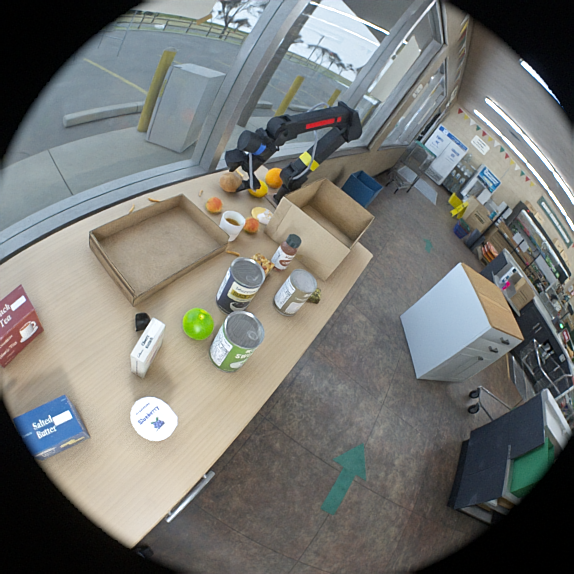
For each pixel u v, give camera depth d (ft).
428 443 5.591
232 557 2.482
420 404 6.329
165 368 1.571
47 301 1.333
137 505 0.929
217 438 1.447
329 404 5.234
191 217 2.464
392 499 4.227
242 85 2.683
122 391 1.330
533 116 9.580
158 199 2.443
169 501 1.044
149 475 1.095
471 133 26.383
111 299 1.640
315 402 5.128
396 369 6.741
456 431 6.254
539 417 3.999
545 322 9.686
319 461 4.319
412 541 3.542
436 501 4.469
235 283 1.843
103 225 1.755
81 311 1.460
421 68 6.981
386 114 8.497
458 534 3.839
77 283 1.547
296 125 2.408
